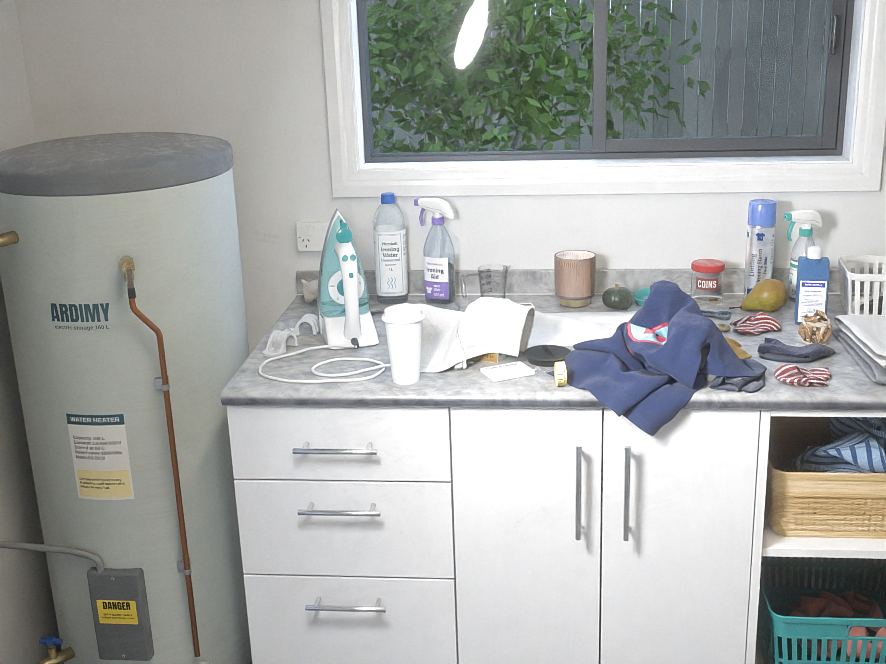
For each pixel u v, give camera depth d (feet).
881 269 8.763
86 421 7.812
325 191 9.081
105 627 8.273
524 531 7.393
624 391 6.916
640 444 7.115
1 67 8.615
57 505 8.180
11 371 8.776
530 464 7.235
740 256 8.913
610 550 7.374
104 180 7.281
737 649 7.515
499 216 9.004
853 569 9.237
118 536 8.087
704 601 7.425
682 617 7.479
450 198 8.997
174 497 8.090
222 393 7.230
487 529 7.415
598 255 9.024
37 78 9.021
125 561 8.150
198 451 8.108
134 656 8.330
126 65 8.916
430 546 7.498
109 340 7.621
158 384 7.770
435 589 7.599
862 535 7.372
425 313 7.936
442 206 8.680
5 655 8.685
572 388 7.074
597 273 8.998
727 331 8.036
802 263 8.054
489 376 7.276
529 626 7.618
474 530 7.427
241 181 9.124
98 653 8.469
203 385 8.021
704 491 7.174
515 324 7.381
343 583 7.656
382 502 7.429
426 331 7.871
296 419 7.299
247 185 9.130
